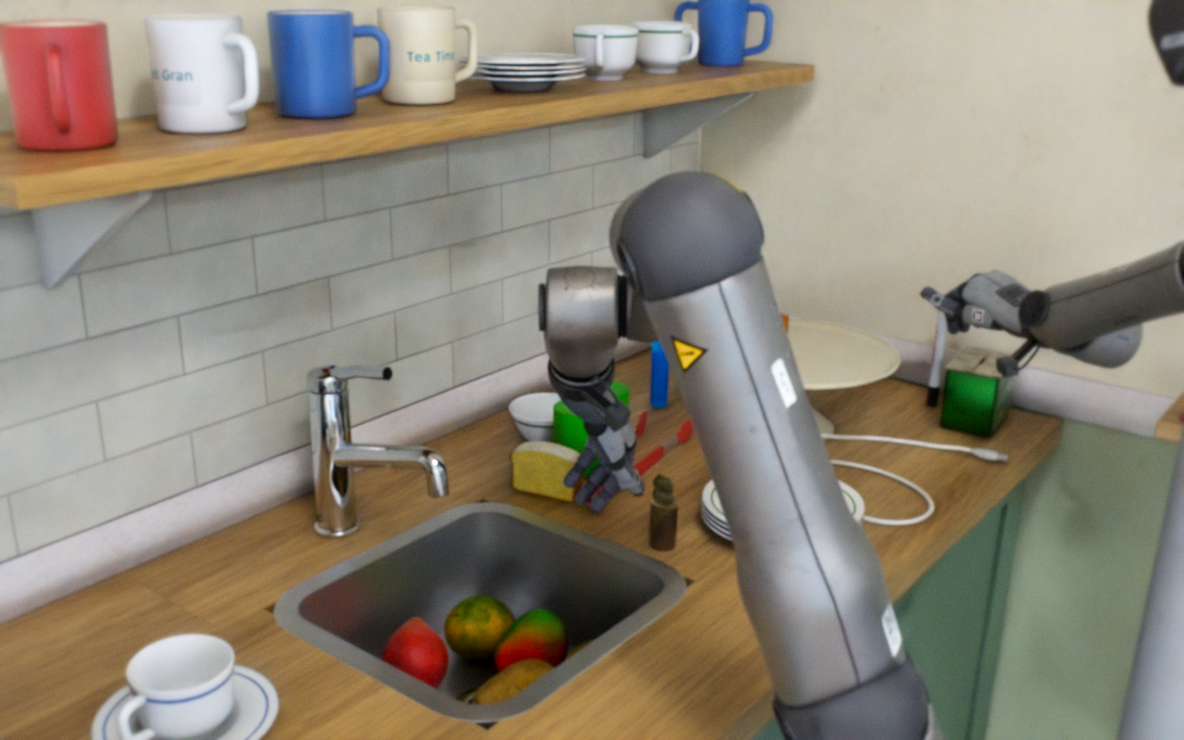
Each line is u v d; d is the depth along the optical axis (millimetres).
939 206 1694
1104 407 1606
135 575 1213
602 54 1446
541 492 1397
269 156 989
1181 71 720
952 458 1515
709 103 1687
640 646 1099
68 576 1160
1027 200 1614
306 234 1310
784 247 1872
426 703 1012
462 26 1253
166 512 1242
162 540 1239
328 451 1260
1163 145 1489
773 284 1904
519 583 1370
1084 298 1248
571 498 1381
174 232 1177
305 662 1069
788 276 1882
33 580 1131
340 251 1354
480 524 1363
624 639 1108
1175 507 775
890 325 1793
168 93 1008
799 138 1805
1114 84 1506
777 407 781
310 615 1189
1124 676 1709
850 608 801
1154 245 1527
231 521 1317
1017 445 1557
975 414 1578
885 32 1676
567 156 1642
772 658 841
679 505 1379
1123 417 1594
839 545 803
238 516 1321
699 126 1709
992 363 1594
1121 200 1538
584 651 1089
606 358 1093
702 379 781
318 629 1119
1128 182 1527
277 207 1270
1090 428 1643
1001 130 1611
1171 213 1504
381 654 1290
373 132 1073
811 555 797
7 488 1100
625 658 1081
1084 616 1723
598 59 1424
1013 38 1569
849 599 799
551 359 1101
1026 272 1641
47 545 1148
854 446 1548
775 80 1624
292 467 1363
